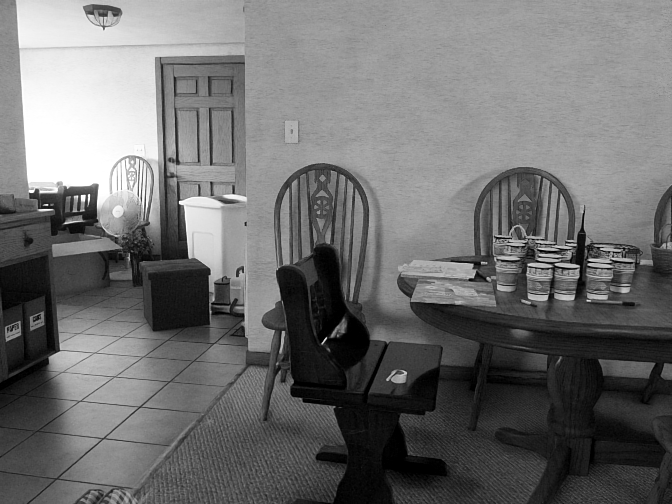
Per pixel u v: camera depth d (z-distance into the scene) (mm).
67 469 2132
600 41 2669
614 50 2666
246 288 3319
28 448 2270
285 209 3049
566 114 2747
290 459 2232
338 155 2957
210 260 4788
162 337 3662
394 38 2817
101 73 5889
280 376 2969
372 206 2972
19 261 2804
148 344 3526
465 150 2851
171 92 5806
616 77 2684
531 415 2636
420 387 1745
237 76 5670
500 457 2265
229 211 4637
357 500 1814
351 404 1758
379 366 1919
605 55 2676
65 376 3004
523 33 2718
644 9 2616
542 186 2820
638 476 2132
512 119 2791
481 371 2482
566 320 1492
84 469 2131
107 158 6033
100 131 5996
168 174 5890
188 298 3853
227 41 5559
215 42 5613
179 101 5808
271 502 1953
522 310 1583
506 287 1796
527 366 2980
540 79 2740
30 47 5935
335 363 1729
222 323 3982
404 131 2884
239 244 4778
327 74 2898
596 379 1920
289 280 1706
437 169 2888
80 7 4376
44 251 2960
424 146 2880
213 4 4265
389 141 2904
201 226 4778
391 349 2080
